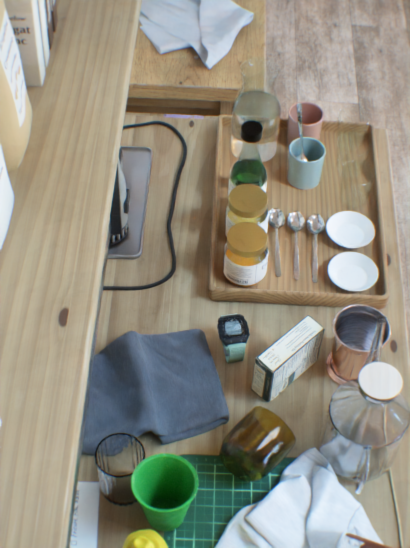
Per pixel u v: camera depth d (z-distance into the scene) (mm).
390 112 3181
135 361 1463
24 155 960
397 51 3373
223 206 1697
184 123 1832
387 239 1669
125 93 1024
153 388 1463
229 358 1483
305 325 1449
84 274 872
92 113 998
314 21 3464
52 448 767
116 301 1581
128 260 1632
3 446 767
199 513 1358
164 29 2156
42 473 754
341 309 1449
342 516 1350
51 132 980
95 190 933
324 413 1462
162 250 1646
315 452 1396
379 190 1697
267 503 1327
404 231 2871
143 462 1290
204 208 1704
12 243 893
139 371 1455
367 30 3441
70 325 839
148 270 1620
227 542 1315
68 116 995
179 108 2216
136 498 1257
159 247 1650
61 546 719
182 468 1302
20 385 802
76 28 1082
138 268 1623
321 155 1707
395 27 3457
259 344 1536
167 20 2171
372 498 1378
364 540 1264
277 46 3373
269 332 1550
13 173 946
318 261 1627
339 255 1613
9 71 887
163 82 2051
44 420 782
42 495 742
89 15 1097
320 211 1694
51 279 868
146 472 1305
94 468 1401
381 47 3384
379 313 1448
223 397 1460
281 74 3282
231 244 1530
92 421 1435
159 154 1782
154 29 2156
